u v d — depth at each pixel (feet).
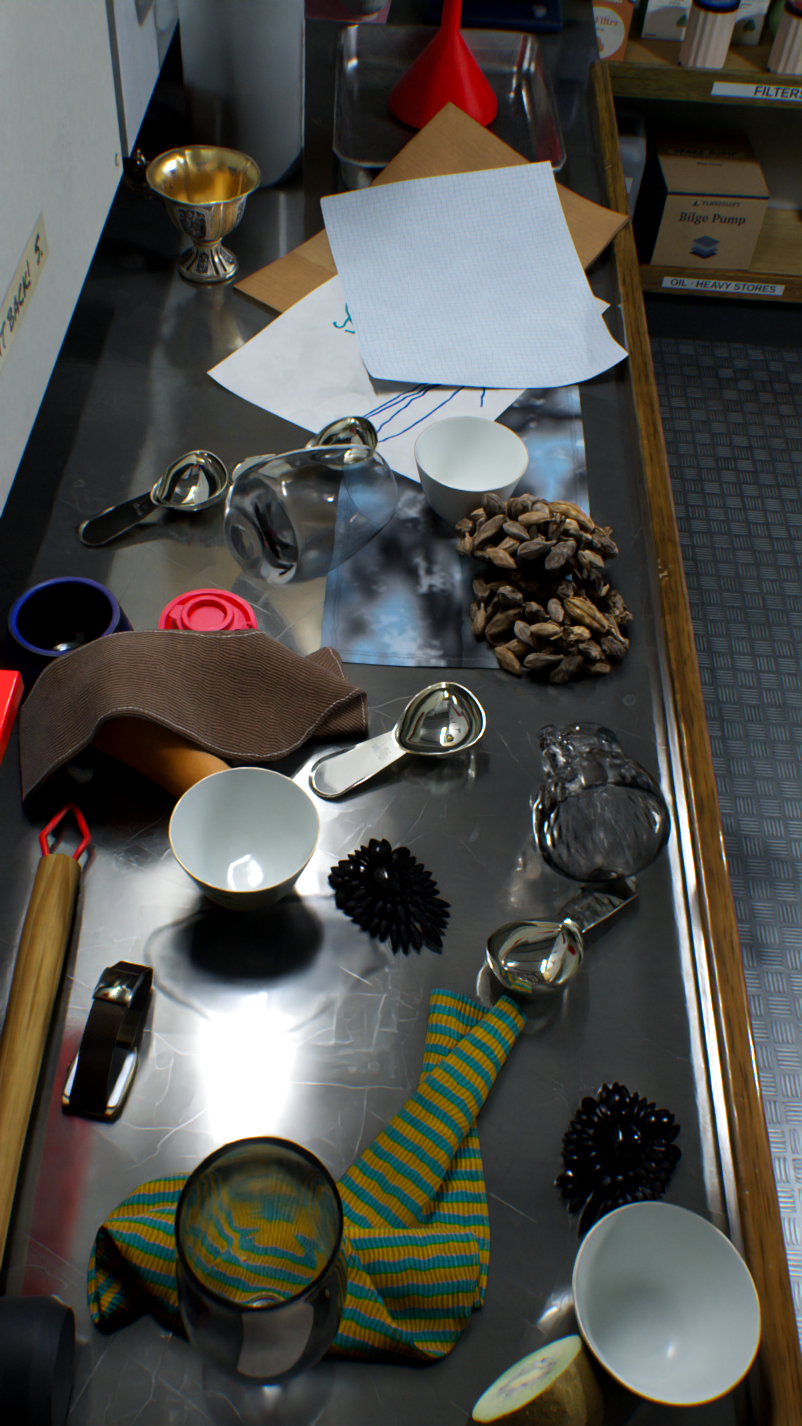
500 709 2.622
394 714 2.600
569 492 3.063
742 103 7.266
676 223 8.020
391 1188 1.959
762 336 8.555
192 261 3.565
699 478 7.681
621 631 2.779
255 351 3.349
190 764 2.338
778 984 5.525
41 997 2.074
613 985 2.230
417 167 3.774
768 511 7.516
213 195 3.555
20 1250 1.905
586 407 3.284
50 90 2.468
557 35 4.715
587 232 3.696
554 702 2.640
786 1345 1.789
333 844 2.392
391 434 3.168
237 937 2.255
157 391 3.246
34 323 2.475
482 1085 2.059
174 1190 1.955
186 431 3.149
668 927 2.310
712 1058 2.111
